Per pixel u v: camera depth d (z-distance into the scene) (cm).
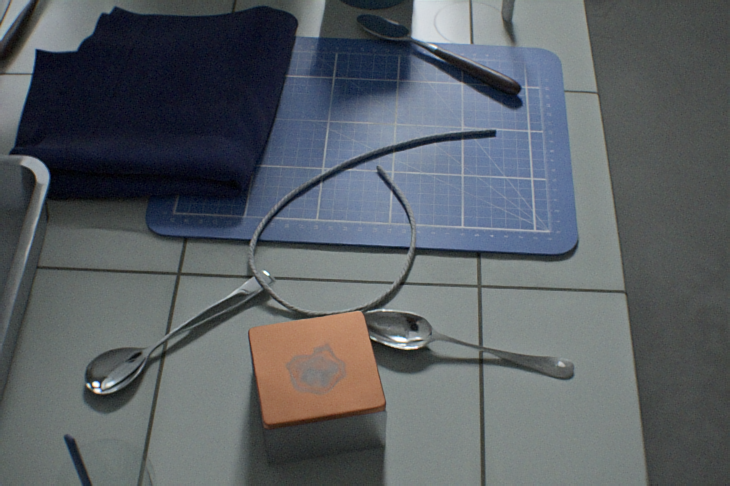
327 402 63.5
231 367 70.5
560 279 75.3
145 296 74.1
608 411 68.4
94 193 79.1
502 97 86.9
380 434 65.6
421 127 84.5
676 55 222.6
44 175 74.5
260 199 79.6
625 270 185.2
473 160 82.3
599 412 68.3
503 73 88.8
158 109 83.4
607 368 70.5
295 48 90.6
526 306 73.8
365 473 65.5
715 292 182.1
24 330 72.2
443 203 79.4
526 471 65.6
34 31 92.8
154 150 79.0
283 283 75.0
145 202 79.8
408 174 81.3
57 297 74.0
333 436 64.8
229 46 87.4
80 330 72.2
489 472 65.6
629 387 69.5
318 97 86.7
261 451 66.5
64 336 71.9
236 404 68.6
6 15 94.4
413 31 92.7
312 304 73.8
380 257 76.5
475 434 67.3
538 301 74.1
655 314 179.1
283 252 76.8
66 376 69.8
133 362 70.2
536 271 75.8
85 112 84.0
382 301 74.0
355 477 65.3
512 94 86.4
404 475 65.5
